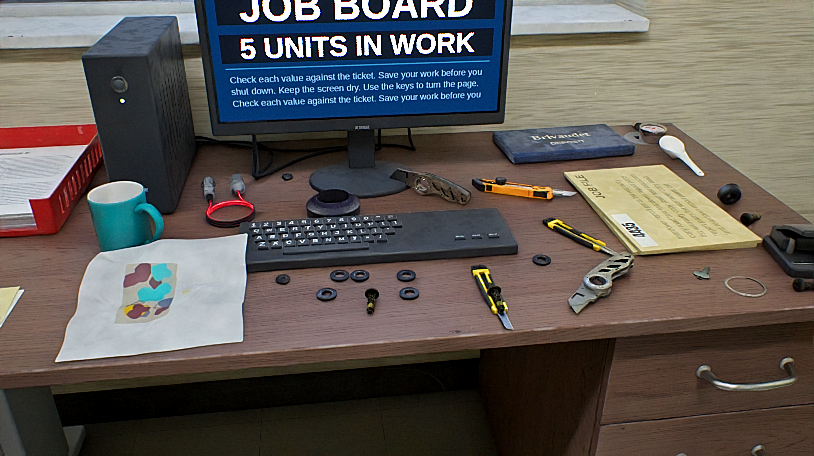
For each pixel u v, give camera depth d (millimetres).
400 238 1044
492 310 900
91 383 1696
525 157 1339
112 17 1425
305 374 1766
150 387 1719
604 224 1125
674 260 1024
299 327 874
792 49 1535
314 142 1447
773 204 1193
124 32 1143
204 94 1403
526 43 1445
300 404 1810
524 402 1384
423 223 1087
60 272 988
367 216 1098
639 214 1131
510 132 1442
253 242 1031
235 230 1102
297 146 1427
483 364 1736
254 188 1243
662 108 1559
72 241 1068
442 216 1109
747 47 1518
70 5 1433
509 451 1528
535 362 1292
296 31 1124
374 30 1140
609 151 1372
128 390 1713
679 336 938
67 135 1352
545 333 877
